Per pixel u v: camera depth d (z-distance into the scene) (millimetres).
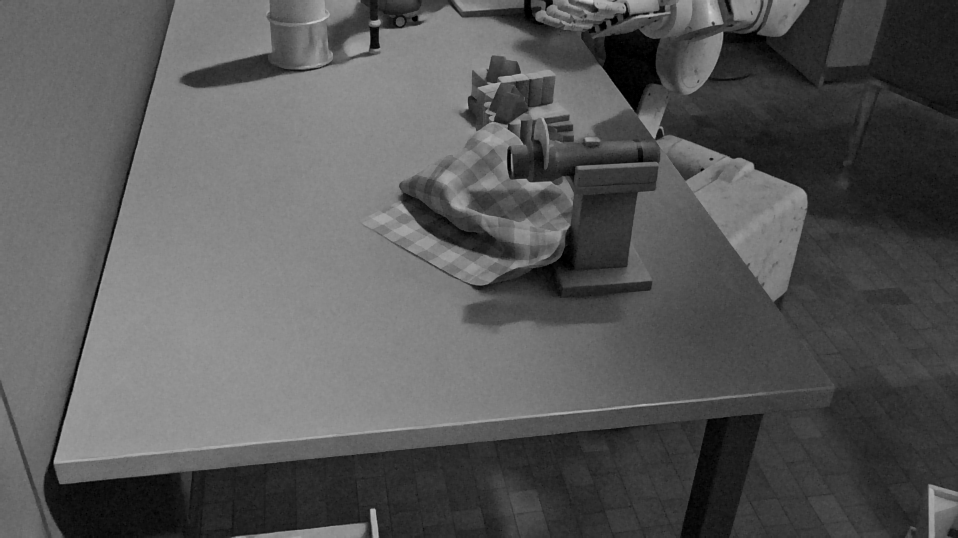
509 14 1724
